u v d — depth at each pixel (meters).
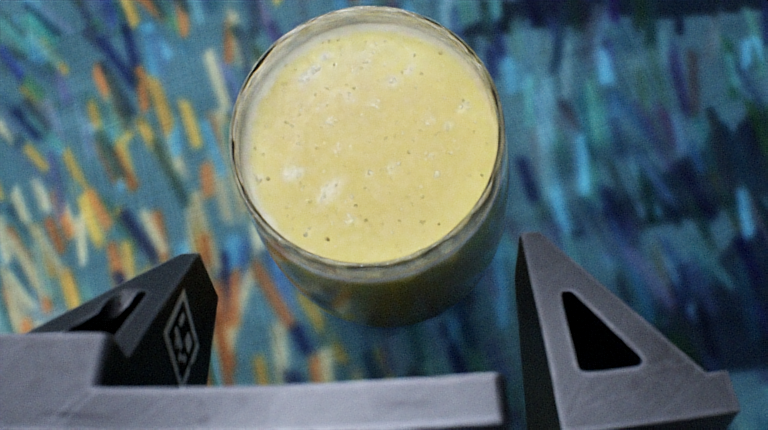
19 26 0.290
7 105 0.279
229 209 0.262
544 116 0.267
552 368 0.111
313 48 0.169
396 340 0.246
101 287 0.255
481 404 0.080
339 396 0.082
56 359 0.086
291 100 0.165
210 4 0.287
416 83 0.165
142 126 0.273
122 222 0.262
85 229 0.262
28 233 0.262
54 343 0.088
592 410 0.104
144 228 0.261
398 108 0.163
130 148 0.270
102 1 0.291
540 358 0.119
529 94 0.270
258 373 0.244
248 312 0.251
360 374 0.243
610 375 0.109
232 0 0.287
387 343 0.246
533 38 0.276
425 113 0.163
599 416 0.104
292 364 0.245
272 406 0.081
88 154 0.270
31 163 0.271
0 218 0.265
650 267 0.249
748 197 0.255
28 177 0.269
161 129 0.272
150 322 0.105
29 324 0.252
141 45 0.283
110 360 0.088
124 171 0.268
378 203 0.157
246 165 0.161
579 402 0.106
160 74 0.279
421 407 0.080
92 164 0.269
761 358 0.238
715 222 0.253
